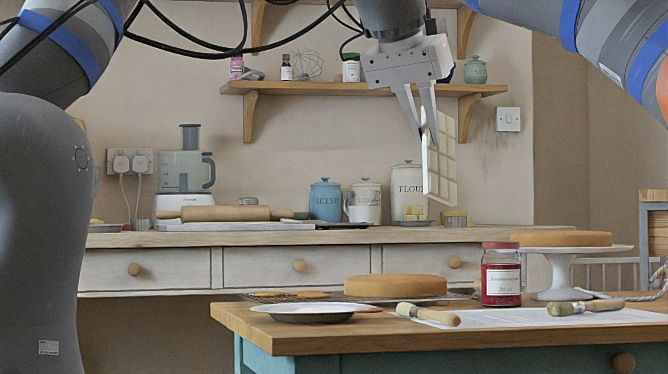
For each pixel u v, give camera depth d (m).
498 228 3.446
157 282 3.261
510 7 1.345
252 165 3.983
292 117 4.018
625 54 1.254
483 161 4.171
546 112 5.541
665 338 1.794
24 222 1.411
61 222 1.432
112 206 3.875
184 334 3.919
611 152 5.363
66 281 1.460
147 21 3.914
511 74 4.202
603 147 5.441
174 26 1.636
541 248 2.165
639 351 1.836
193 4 3.950
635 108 5.141
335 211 3.901
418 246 3.434
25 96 1.470
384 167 4.088
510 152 4.195
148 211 3.901
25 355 1.416
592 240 2.205
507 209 4.188
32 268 1.419
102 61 1.594
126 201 3.814
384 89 3.867
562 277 2.273
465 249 3.467
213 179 3.691
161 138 3.916
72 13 1.458
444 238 3.408
